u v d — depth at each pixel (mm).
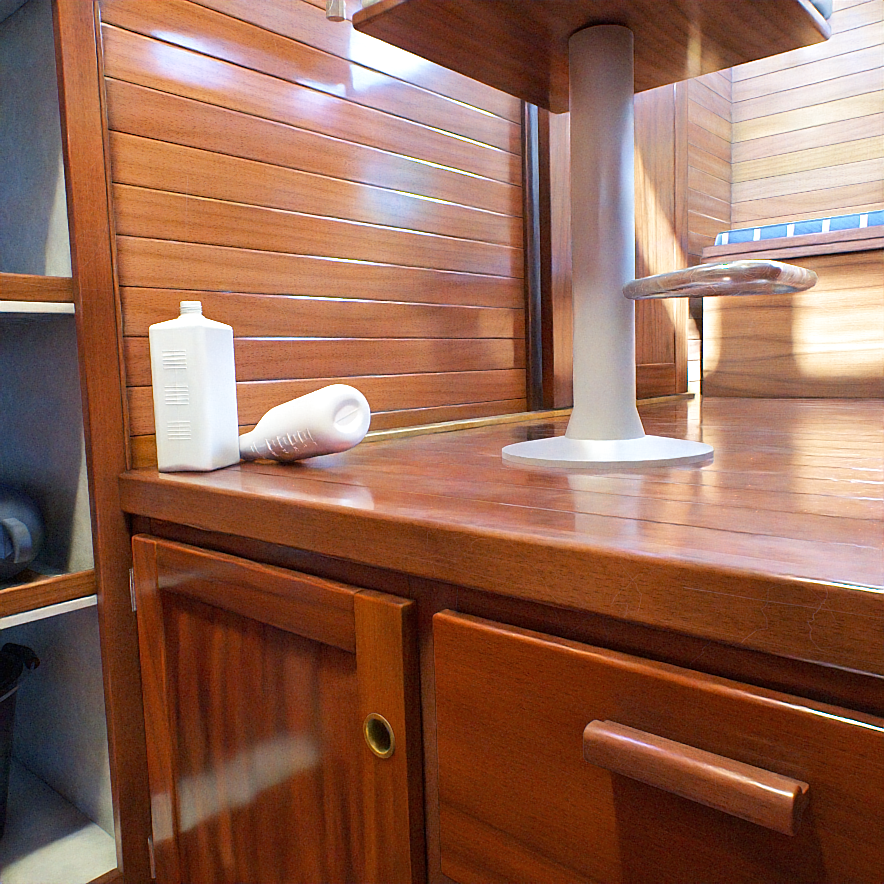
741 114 2453
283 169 1141
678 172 2061
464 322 1479
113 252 898
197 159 1033
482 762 562
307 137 1172
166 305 1007
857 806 395
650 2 847
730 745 437
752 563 440
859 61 2224
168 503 842
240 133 1082
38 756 1167
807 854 414
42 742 1151
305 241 1177
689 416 1527
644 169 1921
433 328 1411
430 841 636
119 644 923
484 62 1003
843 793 399
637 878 485
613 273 921
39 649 1124
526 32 915
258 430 974
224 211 1067
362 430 945
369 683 637
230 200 1074
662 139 1991
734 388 2141
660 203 1997
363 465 938
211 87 1044
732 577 435
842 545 486
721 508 614
